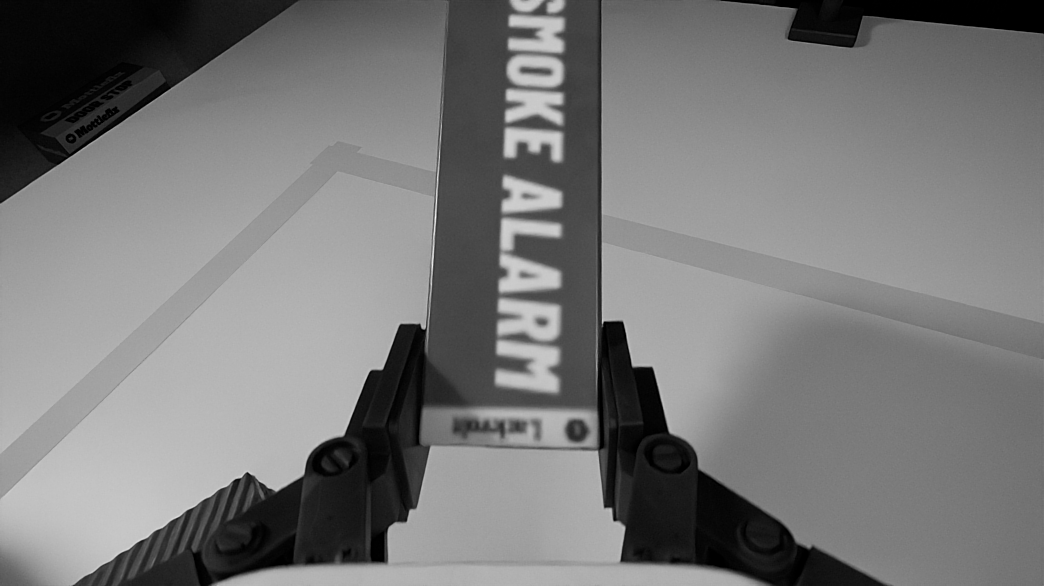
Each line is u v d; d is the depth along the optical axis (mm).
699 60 566
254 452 339
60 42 1046
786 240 408
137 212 490
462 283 149
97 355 395
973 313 357
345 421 346
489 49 163
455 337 146
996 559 272
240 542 106
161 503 324
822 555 106
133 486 332
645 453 120
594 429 137
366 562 100
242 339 393
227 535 109
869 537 282
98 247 466
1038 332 345
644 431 130
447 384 143
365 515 106
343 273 425
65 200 509
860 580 102
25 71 1012
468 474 319
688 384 342
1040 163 435
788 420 323
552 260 147
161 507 322
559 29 162
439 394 143
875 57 543
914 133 469
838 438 314
